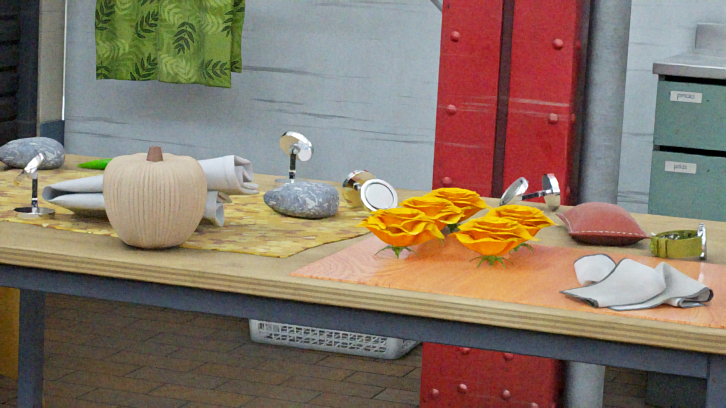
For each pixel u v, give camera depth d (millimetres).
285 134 2601
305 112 5492
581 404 4162
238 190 2183
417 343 5209
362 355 5055
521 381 4153
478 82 4097
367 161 5447
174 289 2040
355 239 2230
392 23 5367
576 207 2351
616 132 4076
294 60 5482
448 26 4104
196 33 5031
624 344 1879
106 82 5697
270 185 2619
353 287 1950
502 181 4121
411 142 5394
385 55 5386
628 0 4038
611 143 4075
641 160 5176
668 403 4684
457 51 4104
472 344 1933
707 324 1849
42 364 2863
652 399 4697
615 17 4029
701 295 1965
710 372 1852
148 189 2048
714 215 4514
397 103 5393
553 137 4057
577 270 2033
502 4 4058
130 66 5094
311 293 1963
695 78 4947
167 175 2053
